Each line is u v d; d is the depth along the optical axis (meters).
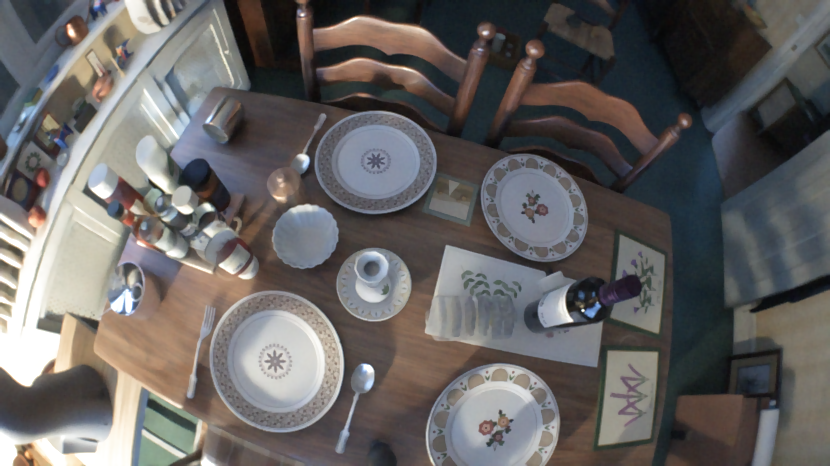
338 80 0.769
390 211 0.675
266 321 0.580
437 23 2.068
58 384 0.419
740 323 1.505
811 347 0.884
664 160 1.925
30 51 0.459
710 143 2.134
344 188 0.689
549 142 1.797
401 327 0.621
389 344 0.607
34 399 0.300
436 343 0.619
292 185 0.592
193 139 0.702
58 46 0.586
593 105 0.662
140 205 0.521
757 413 0.888
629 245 0.747
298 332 0.583
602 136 0.728
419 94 0.770
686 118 0.567
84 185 0.745
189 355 0.538
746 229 1.554
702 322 1.536
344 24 0.624
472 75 0.654
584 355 0.638
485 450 0.546
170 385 0.507
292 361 0.562
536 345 0.635
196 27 1.050
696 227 1.771
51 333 0.626
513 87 0.649
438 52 0.650
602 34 1.586
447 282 0.659
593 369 0.634
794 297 1.029
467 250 0.692
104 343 0.500
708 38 1.725
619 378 0.627
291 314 0.587
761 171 2.216
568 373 0.625
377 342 0.606
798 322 1.036
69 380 0.469
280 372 0.552
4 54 0.328
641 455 0.568
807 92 1.812
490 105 1.833
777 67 1.319
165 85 1.021
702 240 1.743
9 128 0.480
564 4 2.481
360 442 0.534
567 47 2.193
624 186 0.805
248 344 0.560
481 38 0.581
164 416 1.044
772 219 1.328
